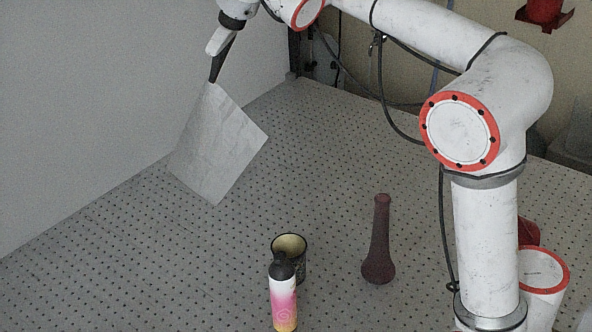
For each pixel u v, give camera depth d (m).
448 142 0.765
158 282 1.326
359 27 3.011
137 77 1.539
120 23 1.437
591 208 1.474
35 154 1.378
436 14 0.903
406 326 1.203
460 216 0.837
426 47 0.918
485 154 0.733
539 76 0.775
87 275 1.352
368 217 1.475
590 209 1.468
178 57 1.629
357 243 1.402
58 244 1.439
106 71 1.455
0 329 1.236
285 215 1.493
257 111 1.912
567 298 1.246
